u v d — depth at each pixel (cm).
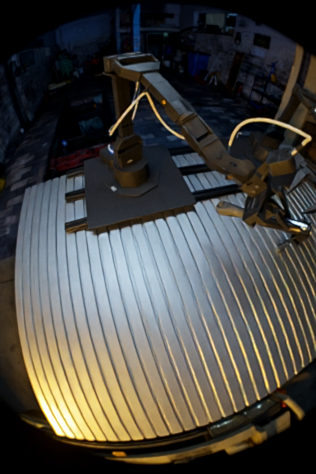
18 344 98.3
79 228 58.1
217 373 38.1
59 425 24.6
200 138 31.7
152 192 63.1
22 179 188.8
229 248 57.0
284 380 34.2
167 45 498.3
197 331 44.4
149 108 279.7
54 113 294.9
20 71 170.5
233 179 32.4
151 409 32.6
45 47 272.0
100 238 57.8
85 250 55.5
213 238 58.7
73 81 453.8
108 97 320.2
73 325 43.8
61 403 30.2
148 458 22.6
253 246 57.5
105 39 521.5
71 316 45.0
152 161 71.7
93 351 40.6
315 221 64.0
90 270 52.5
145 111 272.3
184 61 442.8
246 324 45.2
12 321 107.5
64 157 211.7
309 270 52.7
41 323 42.9
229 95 354.4
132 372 38.3
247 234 59.7
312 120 98.4
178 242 57.7
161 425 29.5
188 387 36.3
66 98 346.4
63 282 49.9
